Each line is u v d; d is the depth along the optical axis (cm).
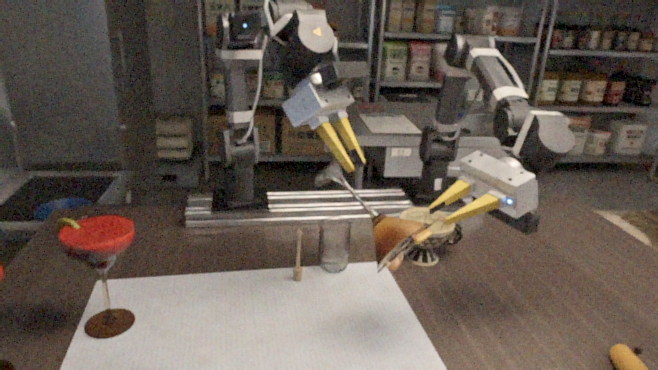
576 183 392.8
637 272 105.1
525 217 77.8
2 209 200.4
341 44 333.9
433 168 123.1
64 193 232.6
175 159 357.2
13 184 218.2
